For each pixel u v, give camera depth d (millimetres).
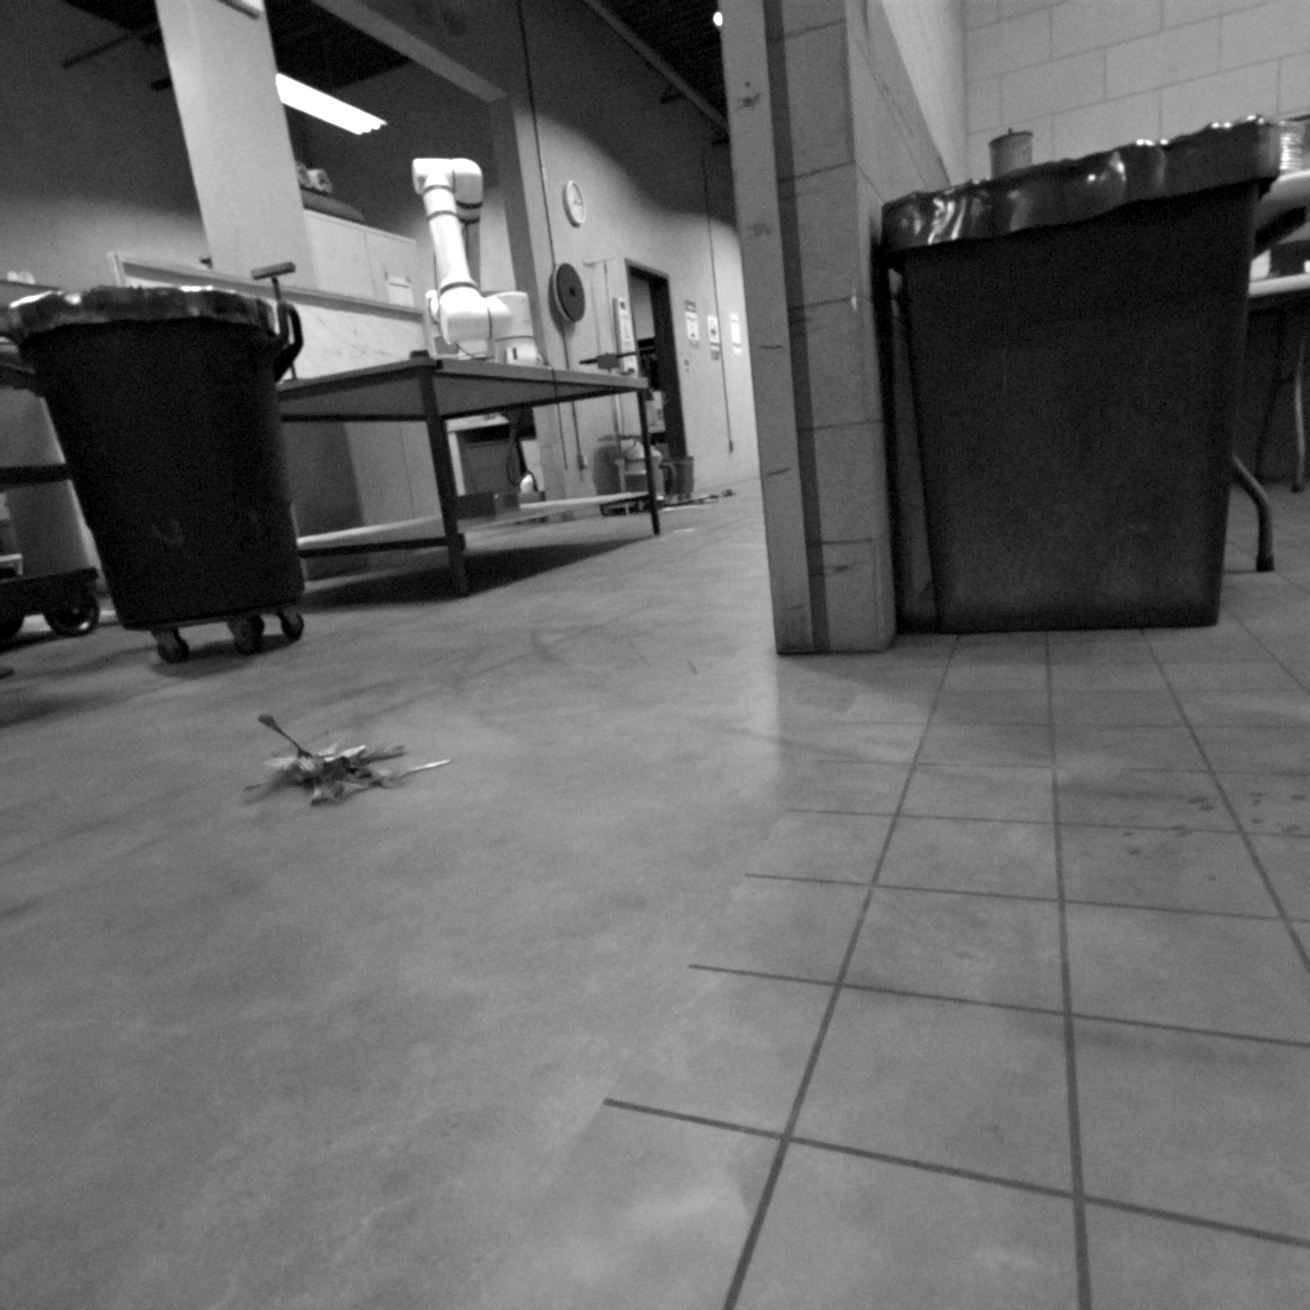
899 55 1933
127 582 2268
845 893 770
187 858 1026
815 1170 482
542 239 6578
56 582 3164
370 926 813
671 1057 586
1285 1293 388
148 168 6988
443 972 722
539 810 1044
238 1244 480
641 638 1988
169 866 1009
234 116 4050
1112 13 3616
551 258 6695
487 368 3149
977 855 809
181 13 3866
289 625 2594
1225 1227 422
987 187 1426
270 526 2388
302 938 806
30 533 3427
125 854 1062
